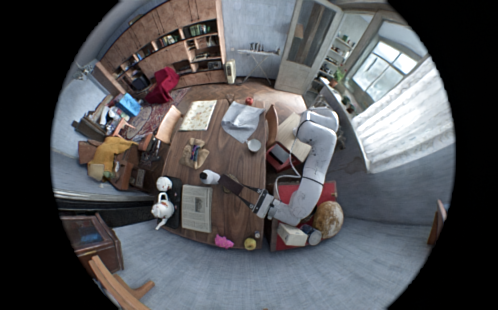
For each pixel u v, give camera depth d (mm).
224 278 185
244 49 1462
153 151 1286
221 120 695
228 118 701
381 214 292
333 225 324
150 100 1594
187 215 420
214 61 1523
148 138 1182
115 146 618
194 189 482
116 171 530
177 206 444
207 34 856
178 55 1105
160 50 819
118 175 535
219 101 779
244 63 1829
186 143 606
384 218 251
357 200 594
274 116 655
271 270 244
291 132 790
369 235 233
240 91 1970
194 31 748
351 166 754
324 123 301
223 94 1906
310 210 219
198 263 233
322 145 248
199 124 668
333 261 201
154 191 1046
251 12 639
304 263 255
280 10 550
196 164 547
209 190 490
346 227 463
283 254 358
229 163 578
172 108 641
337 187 926
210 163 568
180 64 1535
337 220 330
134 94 1542
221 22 759
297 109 1876
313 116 317
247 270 246
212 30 928
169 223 391
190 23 556
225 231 429
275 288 144
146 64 931
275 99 1935
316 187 223
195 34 816
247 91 1984
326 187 524
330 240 382
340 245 293
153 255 156
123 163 607
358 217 517
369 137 426
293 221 276
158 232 330
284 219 292
